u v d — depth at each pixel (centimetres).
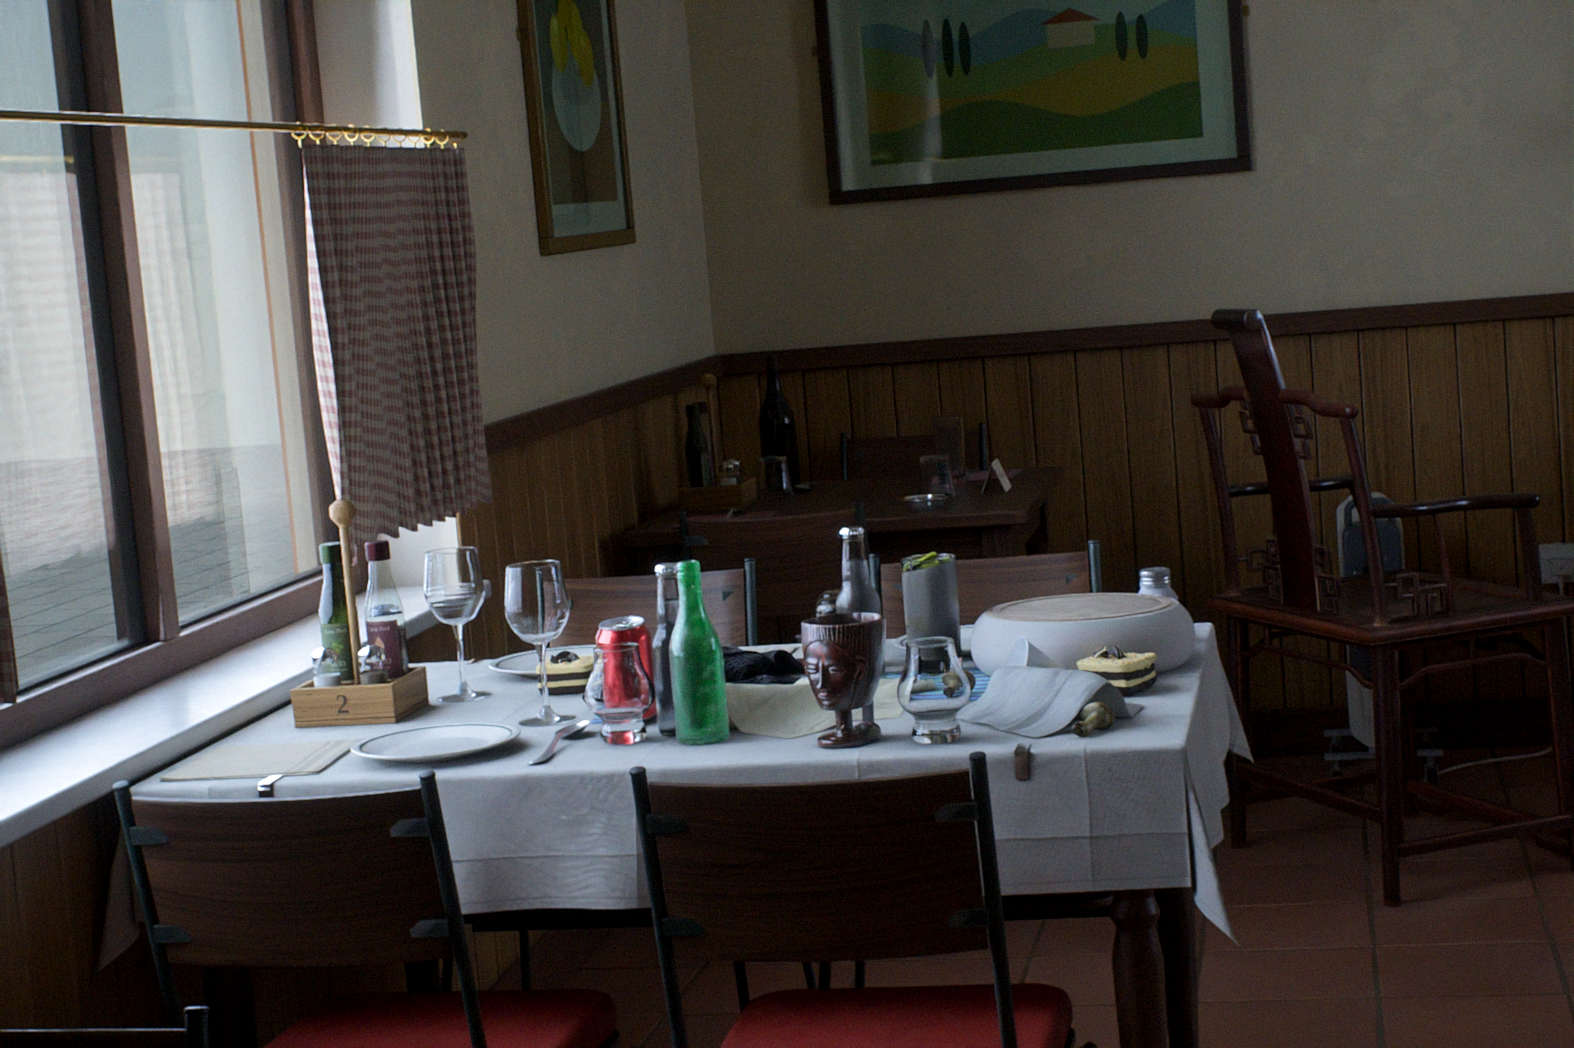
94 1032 194.4
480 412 451.1
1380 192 621.2
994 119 634.1
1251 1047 427.6
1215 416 634.4
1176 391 635.3
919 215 641.3
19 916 298.7
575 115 538.6
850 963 494.1
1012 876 295.2
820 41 638.2
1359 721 590.9
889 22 635.8
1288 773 620.7
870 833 260.1
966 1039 291.2
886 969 487.9
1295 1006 446.5
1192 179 628.6
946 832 259.7
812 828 260.6
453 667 385.9
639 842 302.8
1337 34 618.6
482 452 452.2
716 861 264.3
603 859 303.4
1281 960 473.5
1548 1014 431.8
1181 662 336.8
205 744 349.6
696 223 643.6
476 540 465.1
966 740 303.2
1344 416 491.7
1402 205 620.6
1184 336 631.4
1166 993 369.7
